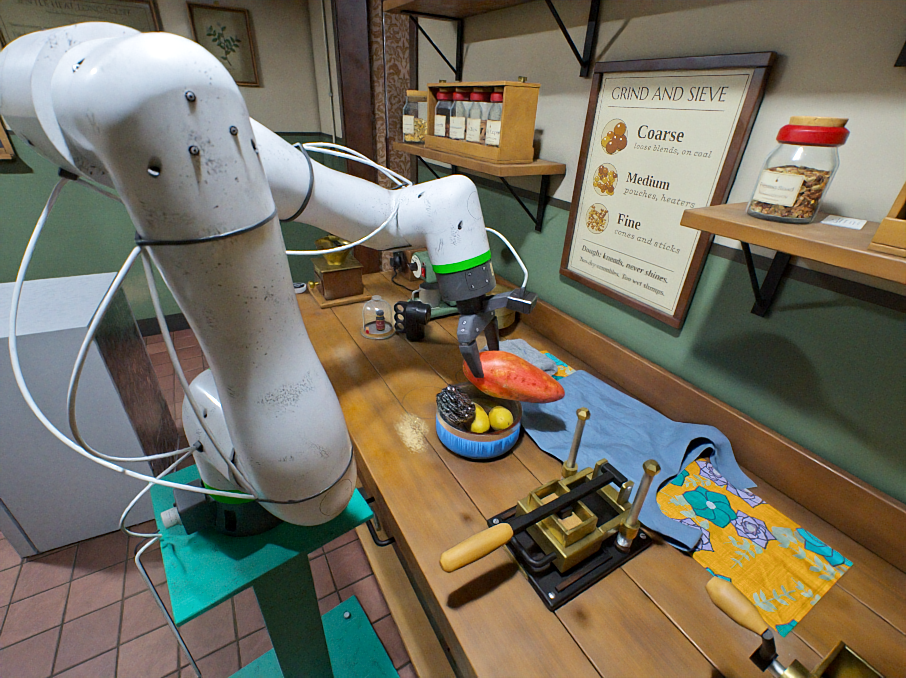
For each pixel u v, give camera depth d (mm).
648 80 820
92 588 1414
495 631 542
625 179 911
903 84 545
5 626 1305
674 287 868
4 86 336
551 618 559
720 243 783
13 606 1356
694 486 765
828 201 636
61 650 1255
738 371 805
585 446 825
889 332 608
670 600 585
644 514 694
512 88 921
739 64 677
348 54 2242
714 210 615
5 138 2125
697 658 525
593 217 1008
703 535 677
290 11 2483
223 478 614
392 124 3055
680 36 765
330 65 2401
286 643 870
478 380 782
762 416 785
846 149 606
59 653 1249
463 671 543
